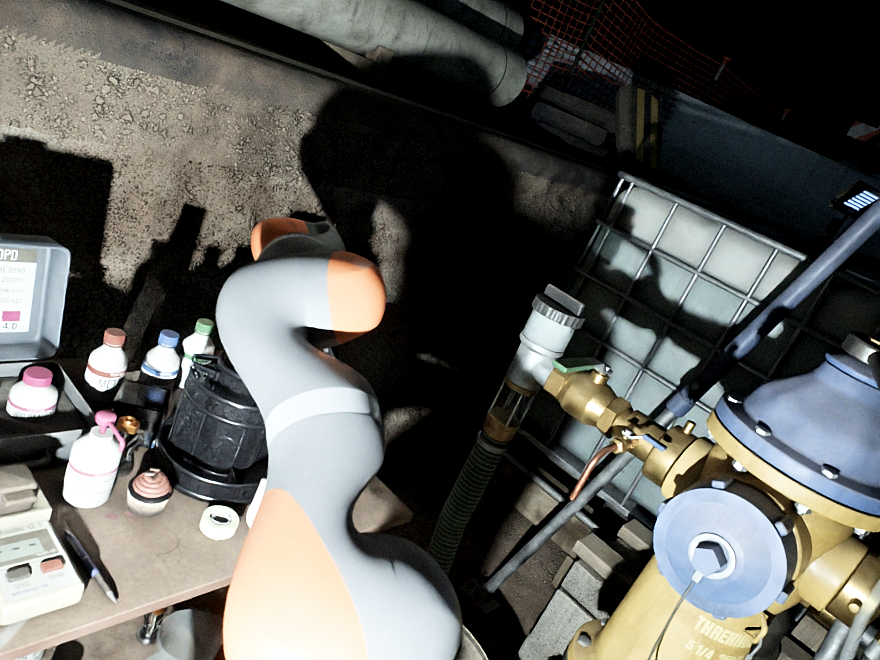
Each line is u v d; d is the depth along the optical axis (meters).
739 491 0.940
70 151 1.699
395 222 2.624
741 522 0.915
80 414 1.126
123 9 1.699
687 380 2.217
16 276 1.163
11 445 0.985
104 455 0.976
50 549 0.869
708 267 2.168
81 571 0.901
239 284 0.877
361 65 2.628
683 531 0.960
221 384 1.101
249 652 0.596
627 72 6.633
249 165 2.066
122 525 0.997
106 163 1.765
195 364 1.099
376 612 0.618
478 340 3.203
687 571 0.958
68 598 0.834
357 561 0.643
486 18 3.520
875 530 0.946
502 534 2.697
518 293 3.424
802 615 2.066
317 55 2.790
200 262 2.047
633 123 3.830
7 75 1.556
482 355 3.228
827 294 1.959
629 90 3.810
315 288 0.870
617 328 2.369
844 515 0.926
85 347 1.851
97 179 1.761
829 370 0.997
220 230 2.054
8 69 1.554
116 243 1.853
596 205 3.728
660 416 1.878
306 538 0.647
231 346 0.851
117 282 1.887
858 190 3.222
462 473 1.449
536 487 2.567
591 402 1.239
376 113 2.309
